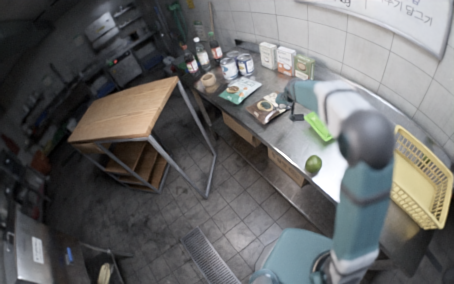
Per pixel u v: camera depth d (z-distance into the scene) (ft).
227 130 5.690
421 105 1.618
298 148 2.444
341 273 0.829
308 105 1.216
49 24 4.637
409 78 1.594
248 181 5.396
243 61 3.438
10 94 5.360
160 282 4.134
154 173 6.116
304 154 2.370
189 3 4.890
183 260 4.439
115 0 7.842
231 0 3.521
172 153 6.591
